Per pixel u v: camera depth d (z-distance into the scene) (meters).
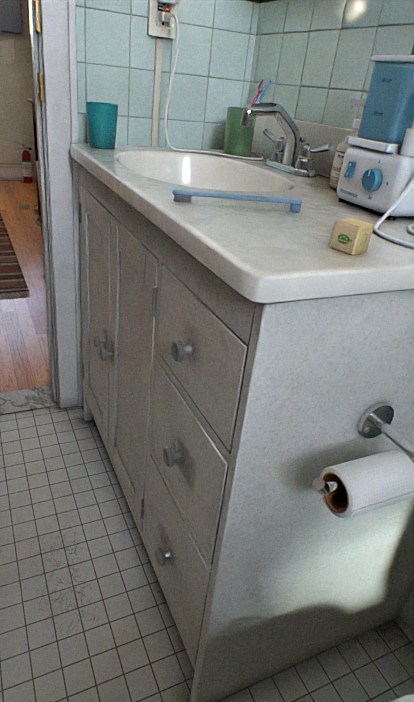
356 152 0.757
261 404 0.543
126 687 0.874
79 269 1.369
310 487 0.663
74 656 0.912
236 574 0.691
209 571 0.699
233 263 0.483
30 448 1.396
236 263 0.480
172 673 0.902
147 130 1.285
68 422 1.515
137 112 1.253
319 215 0.704
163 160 1.171
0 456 1.356
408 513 0.826
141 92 1.234
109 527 1.179
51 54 1.105
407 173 0.683
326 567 0.796
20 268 2.606
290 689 0.897
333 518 0.729
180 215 0.624
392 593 0.967
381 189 0.718
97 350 1.253
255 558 0.692
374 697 0.899
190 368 0.670
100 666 0.901
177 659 0.925
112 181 0.841
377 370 0.601
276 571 0.734
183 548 0.788
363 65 0.961
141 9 1.148
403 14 0.863
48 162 1.211
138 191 0.731
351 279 0.494
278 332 0.501
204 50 1.249
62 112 1.170
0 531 1.139
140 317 0.877
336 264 0.503
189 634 0.812
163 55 1.215
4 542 1.114
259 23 1.262
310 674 0.924
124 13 1.140
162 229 0.647
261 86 1.176
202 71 1.271
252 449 0.573
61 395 1.547
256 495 0.620
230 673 0.835
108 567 1.083
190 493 0.728
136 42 1.177
